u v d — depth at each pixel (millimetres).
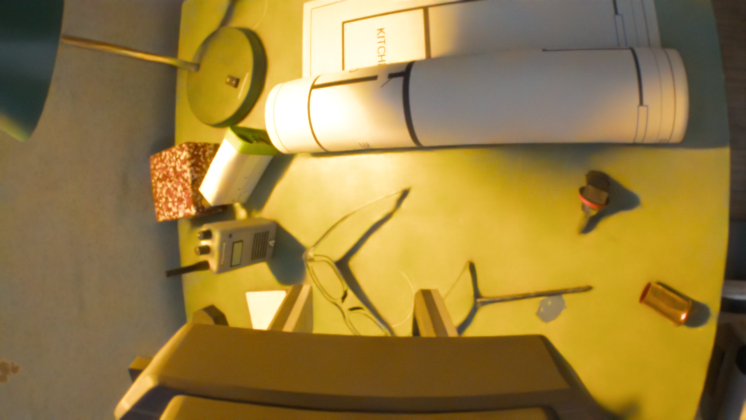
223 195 496
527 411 70
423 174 439
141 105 597
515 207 397
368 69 394
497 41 387
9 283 400
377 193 465
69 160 486
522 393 73
